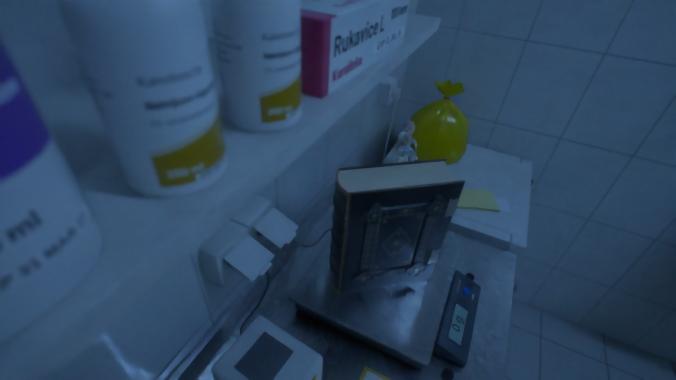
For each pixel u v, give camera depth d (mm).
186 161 195
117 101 166
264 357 612
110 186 213
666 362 1706
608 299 1679
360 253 710
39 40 300
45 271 137
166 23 154
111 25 145
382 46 422
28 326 142
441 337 735
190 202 206
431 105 1299
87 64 158
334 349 750
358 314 750
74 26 148
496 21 1259
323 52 303
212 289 673
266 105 258
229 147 255
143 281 173
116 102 167
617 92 1216
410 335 719
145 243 179
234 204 224
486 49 1323
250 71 241
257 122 265
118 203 202
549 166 1458
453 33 1343
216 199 209
